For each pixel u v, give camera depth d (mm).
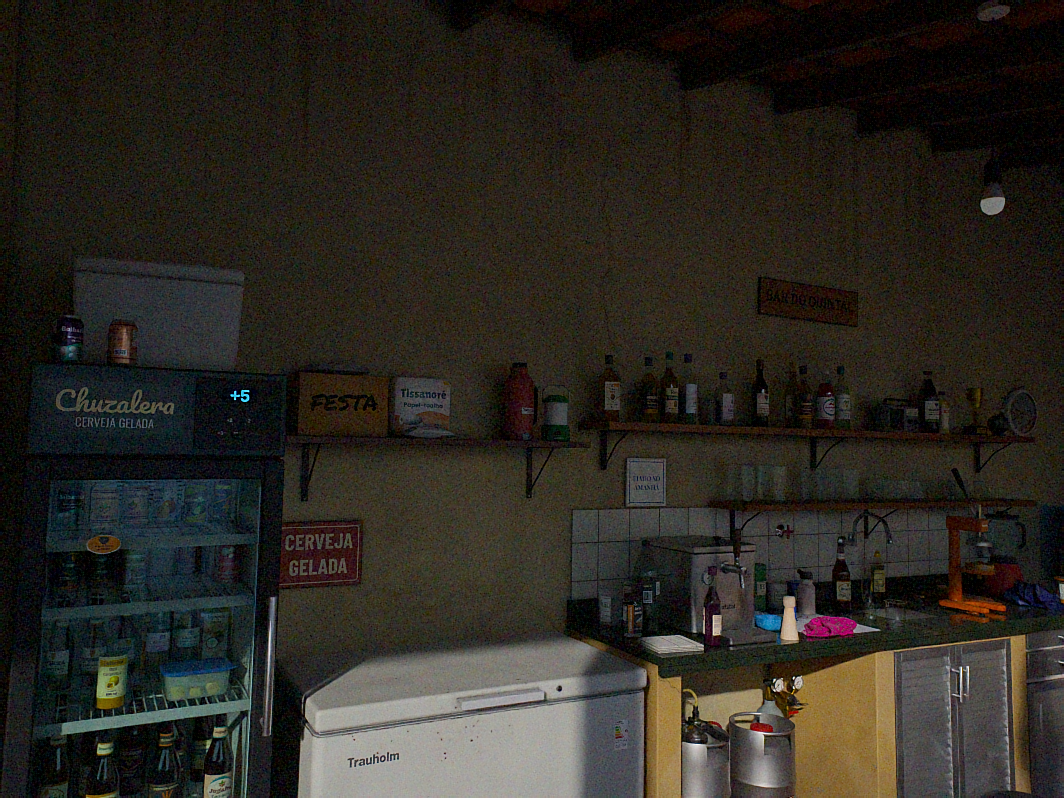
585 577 3352
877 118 4076
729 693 3665
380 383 2765
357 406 2723
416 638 3030
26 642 1948
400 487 3028
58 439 1993
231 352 2353
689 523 3599
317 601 2876
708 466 3671
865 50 3346
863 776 3299
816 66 3493
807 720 3557
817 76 3839
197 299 2316
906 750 3325
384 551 2990
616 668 2676
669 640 2918
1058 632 3769
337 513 2920
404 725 2314
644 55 3611
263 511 2195
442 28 3186
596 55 3329
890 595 4083
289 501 2848
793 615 3087
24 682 1944
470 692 2405
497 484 3204
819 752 3494
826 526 3960
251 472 2185
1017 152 4585
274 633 2138
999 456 4566
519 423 3090
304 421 2639
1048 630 3738
